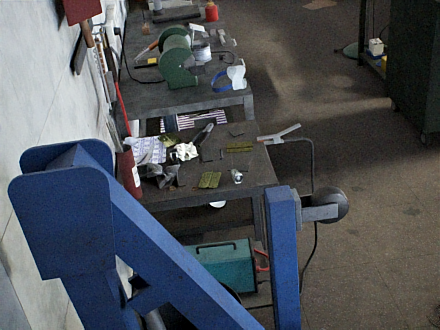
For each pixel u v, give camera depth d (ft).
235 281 7.499
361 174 10.637
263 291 7.659
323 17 18.818
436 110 10.619
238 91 7.640
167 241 2.989
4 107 3.278
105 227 2.704
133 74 8.652
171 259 2.910
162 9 10.865
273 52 16.673
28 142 3.620
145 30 10.205
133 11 12.167
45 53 4.432
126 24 10.962
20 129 3.502
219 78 8.111
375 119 12.403
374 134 11.853
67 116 4.829
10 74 3.487
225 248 7.490
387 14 18.217
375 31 17.059
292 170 11.039
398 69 11.589
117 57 6.655
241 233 9.540
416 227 9.163
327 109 13.097
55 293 3.707
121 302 3.142
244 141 7.076
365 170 10.737
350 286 8.212
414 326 7.491
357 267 8.528
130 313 3.303
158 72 8.601
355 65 15.078
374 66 13.917
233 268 7.366
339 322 7.673
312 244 9.088
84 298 2.980
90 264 2.822
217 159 6.774
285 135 12.281
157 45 8.772
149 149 7.107
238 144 6.997
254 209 8.240
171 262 2.922
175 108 7.516
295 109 13.301
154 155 7.031
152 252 2.870
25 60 3.858
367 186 10.283
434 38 9.815
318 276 8.456
